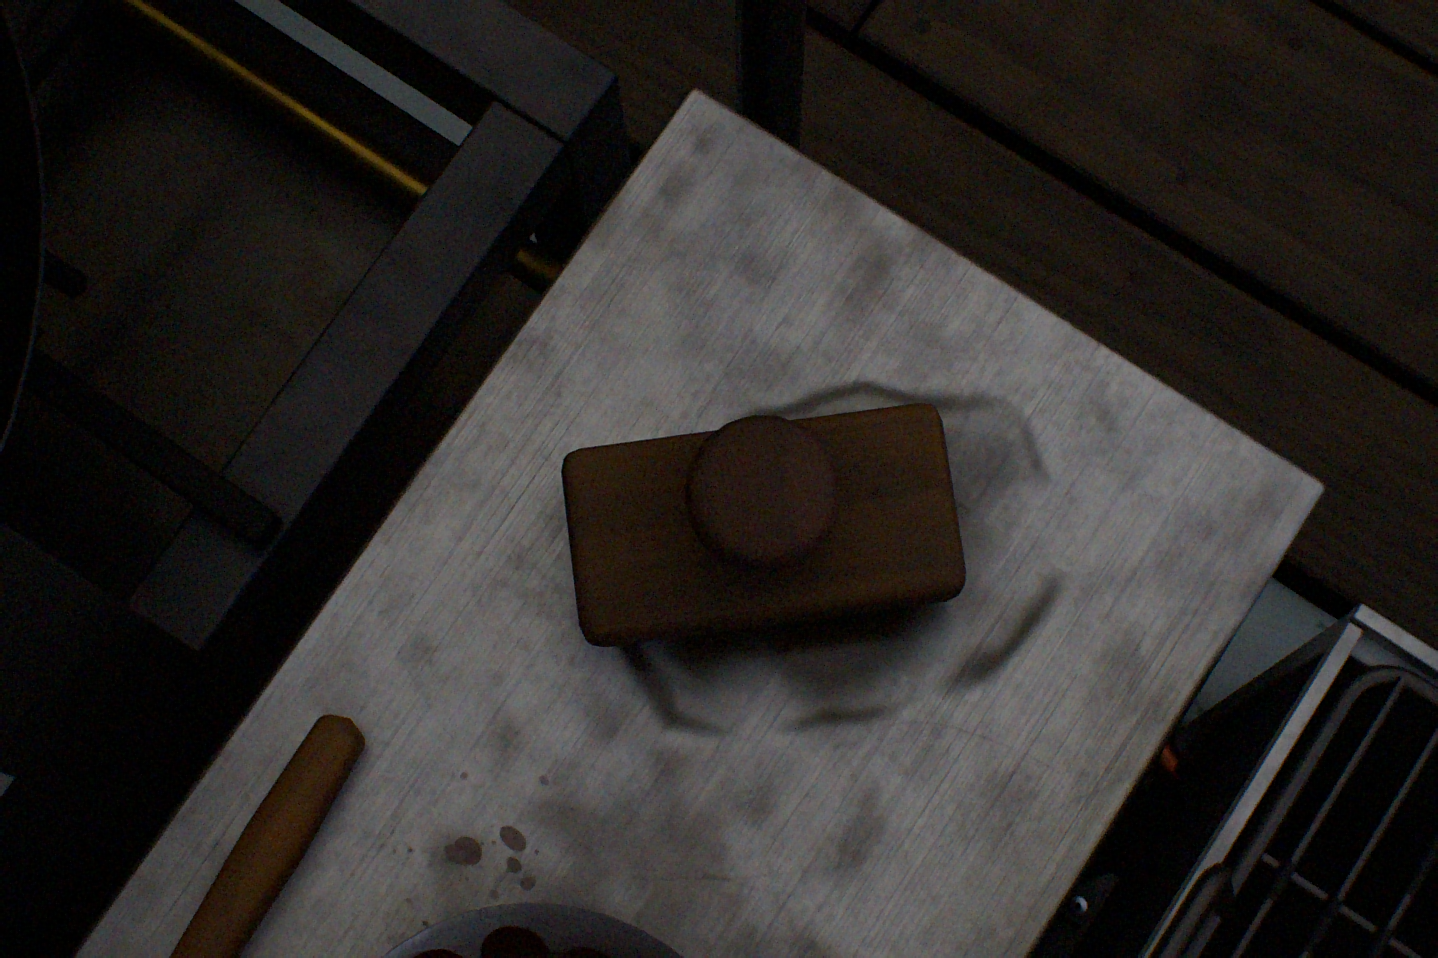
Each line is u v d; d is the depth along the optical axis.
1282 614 1.123
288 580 1.026
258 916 0.628
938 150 1.243
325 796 0.634
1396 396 1.202
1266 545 0.657
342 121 0.820
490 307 1.053
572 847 0.643
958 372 0.672
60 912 0.994
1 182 0.647
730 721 0.650
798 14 0.761
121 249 0.849
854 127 1.248
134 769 0.701
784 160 0.689
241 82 0.824
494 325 1.051
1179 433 0.665
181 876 0.644
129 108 0.862
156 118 0.861
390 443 1.040
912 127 1.247
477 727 0.652
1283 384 1.206
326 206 0.850
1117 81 1.247
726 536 0.586
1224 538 0.658
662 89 1.257
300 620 1.022
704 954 0.635
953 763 0.645
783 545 0.585
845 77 1.255
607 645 0.629
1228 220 1.227
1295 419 1.201
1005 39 1.255
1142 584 0.655
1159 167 1.235
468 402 0.675
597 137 0.753
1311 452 1.197
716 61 1.260
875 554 0.621
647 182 0.689
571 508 0.628
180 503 0.825
